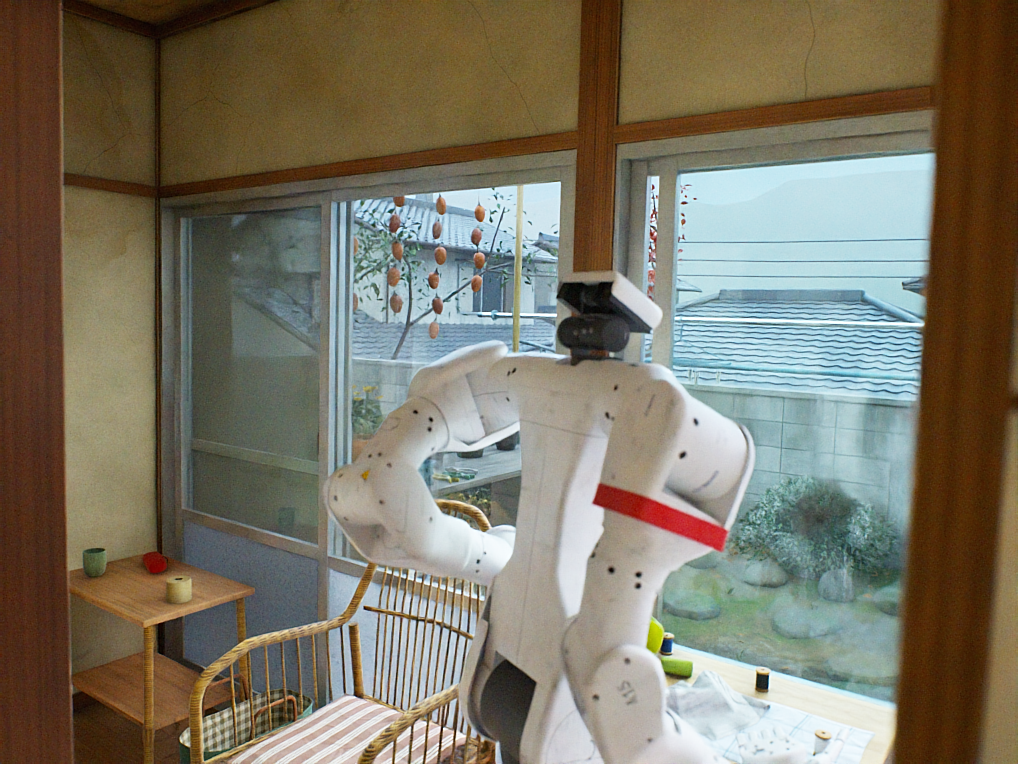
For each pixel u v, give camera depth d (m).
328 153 2.360
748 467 0.895
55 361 0.851
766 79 1.604
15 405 0.822
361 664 2.185
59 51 0.832
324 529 2.462
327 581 2.468
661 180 1.758
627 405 0.910
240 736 2.430
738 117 1.629
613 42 1.785
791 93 1.577
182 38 2.765
